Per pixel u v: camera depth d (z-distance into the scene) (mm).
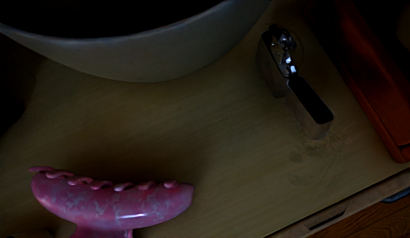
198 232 190
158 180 201
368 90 191
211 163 203
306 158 200
